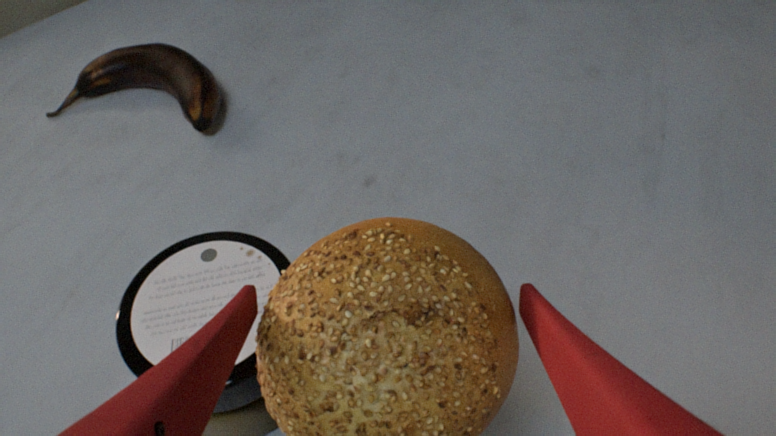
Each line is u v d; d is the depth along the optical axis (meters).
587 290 0.307
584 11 0.501
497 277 0.164
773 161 0.361
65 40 0.548
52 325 0.316
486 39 0.476
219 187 0.381
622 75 0.433
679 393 0.262
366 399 0.139
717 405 0.255
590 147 0.381
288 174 0.384
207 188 0.382
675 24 0.482
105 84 0.458
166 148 0.413
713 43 0.460
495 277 0.163
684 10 0.499
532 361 0.282
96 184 0.394
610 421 0.093
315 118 0.421
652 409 0.088
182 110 0.416
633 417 0.087
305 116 0.424
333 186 0.374
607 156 0.374
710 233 0.325
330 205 0.363
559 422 0.260
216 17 0.540
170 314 0.240
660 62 0.443
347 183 0.374
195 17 0.545
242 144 0.409
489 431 0.260
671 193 0.348
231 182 0.383
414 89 0.436
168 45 0.453
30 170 0.412
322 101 0.434
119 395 0.096
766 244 0.315
